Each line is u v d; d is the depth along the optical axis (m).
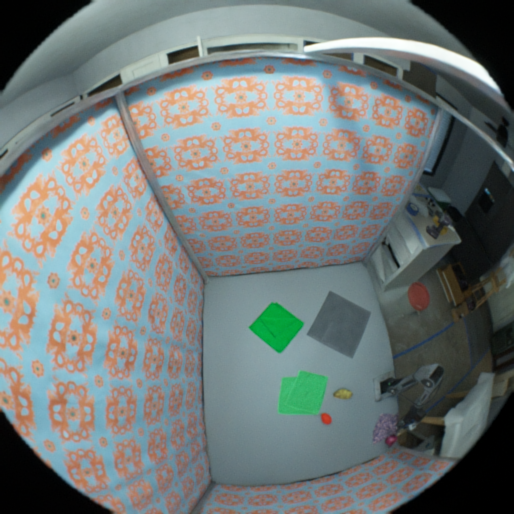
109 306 0.315
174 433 0.380
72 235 0.231
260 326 0.922
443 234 0.984
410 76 0.876
